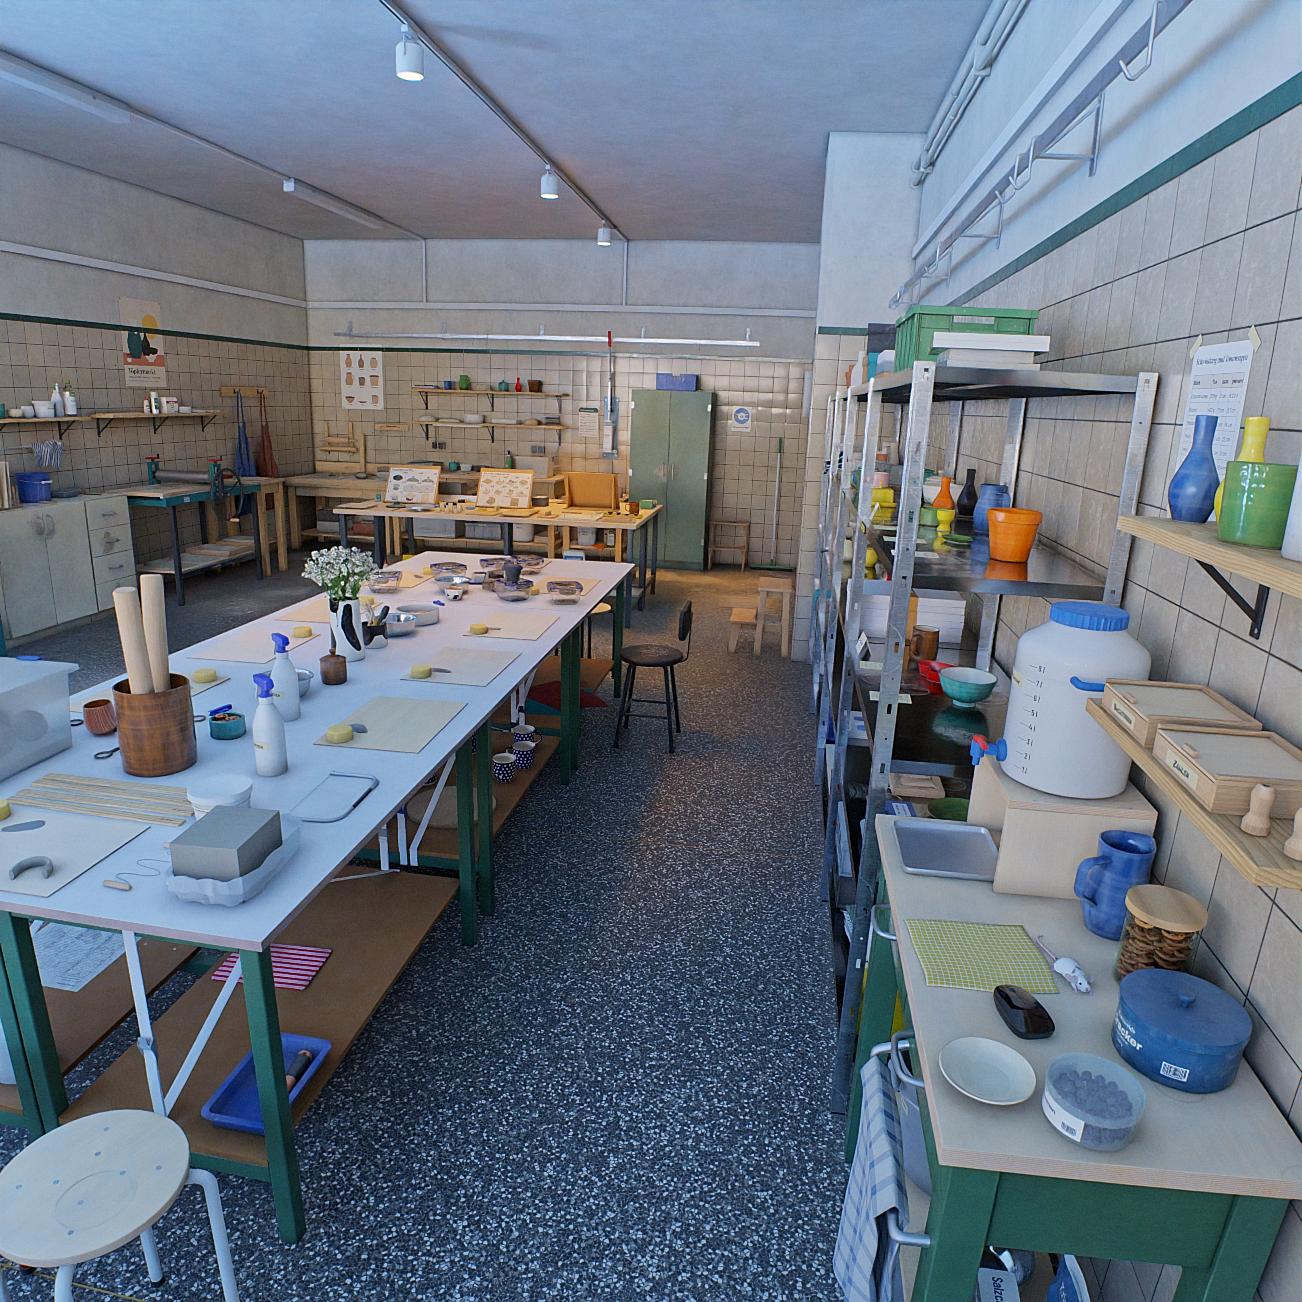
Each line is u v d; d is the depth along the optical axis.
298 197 7.300
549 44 3.985
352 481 9.277
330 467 9.975
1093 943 1.398
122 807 1.888
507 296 9.222
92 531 6.191
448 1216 1.820
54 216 6.087
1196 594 1.426
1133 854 1.359
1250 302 1.296
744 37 3.829
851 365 5.234
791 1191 1.917
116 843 1.734
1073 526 2.075
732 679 5.591
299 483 9.369
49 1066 1.717
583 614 3.799
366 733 2.369
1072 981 1.284
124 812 1.859
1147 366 1.685
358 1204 1.835
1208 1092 1.073
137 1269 1.649
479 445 9.690
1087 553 1.967
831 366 5.481
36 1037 1.684
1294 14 1.182
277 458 9.266
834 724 3.133
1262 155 1.270
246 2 3.552
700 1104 2.162
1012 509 2.030
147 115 5.067
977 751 1.608
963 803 2.489
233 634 3.286
